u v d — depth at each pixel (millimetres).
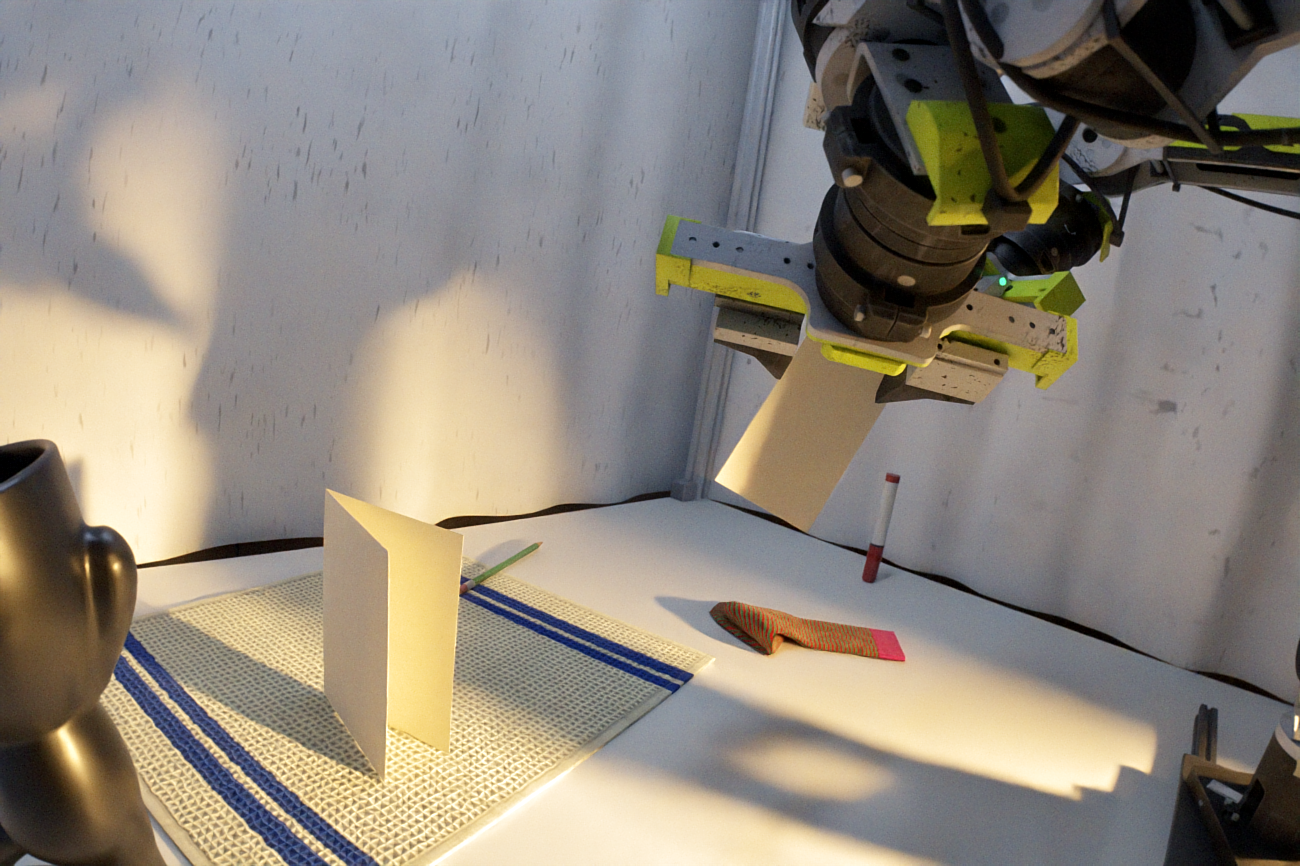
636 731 496
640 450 1076
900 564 949
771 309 318
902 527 949
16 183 428
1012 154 182
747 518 1070
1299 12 120
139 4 451
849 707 565
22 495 163
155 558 590
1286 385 606
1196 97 155
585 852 366
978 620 785
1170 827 401
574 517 953
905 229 221
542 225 847
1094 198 457
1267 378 619
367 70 639
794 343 321
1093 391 774
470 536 822
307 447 707
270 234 625
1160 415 731
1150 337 732
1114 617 770
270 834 319
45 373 482
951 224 196
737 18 1005
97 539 195
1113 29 130
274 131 597
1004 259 454
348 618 411
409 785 389
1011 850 389
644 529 949
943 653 687
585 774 438
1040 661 685
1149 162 439
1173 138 159
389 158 676
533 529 882
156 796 316
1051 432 810
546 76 798
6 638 153
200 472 624
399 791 382
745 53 1035
